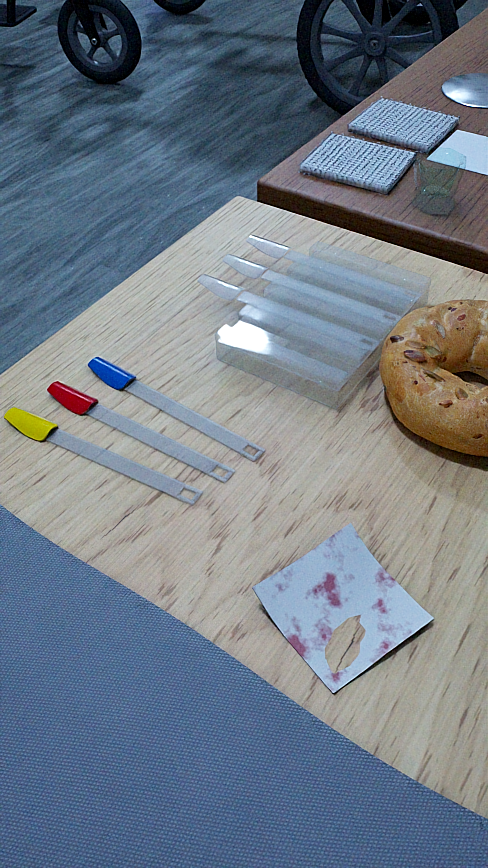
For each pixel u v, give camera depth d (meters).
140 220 1.347
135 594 0.288
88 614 0.283
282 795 0.237
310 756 0.245
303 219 0.472
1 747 0.252
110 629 0.279
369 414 0.355
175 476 0.332
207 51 1.876
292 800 0.236
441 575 0.294
